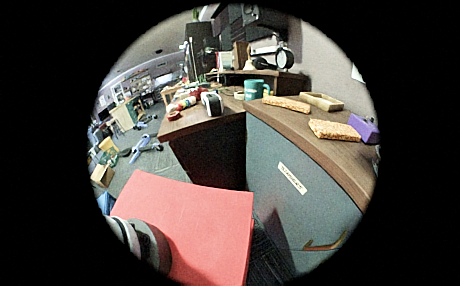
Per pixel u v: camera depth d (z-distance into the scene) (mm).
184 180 1007
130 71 2879
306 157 148
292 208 215
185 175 1055
